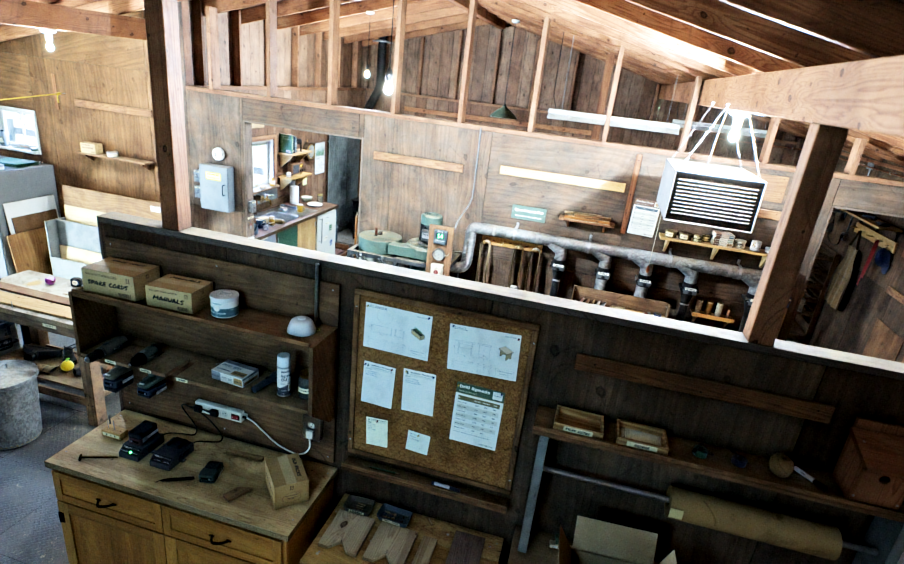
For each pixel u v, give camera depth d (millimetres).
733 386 2105
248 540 2400
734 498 2270
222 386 2474
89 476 2521
